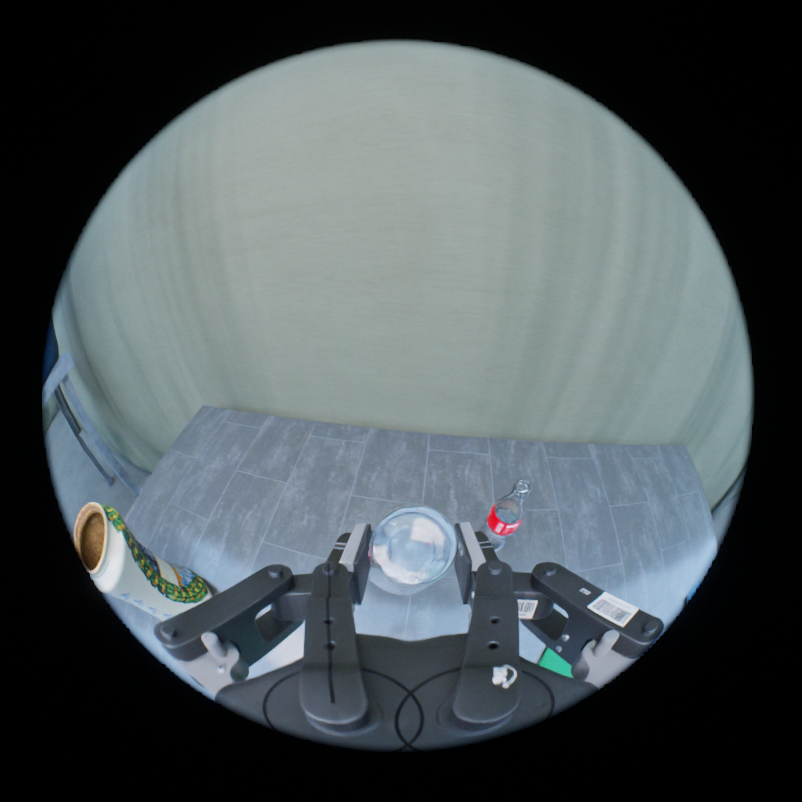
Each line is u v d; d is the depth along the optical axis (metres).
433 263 0.456
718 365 0.402
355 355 0.601
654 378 0.500
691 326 0.385
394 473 0.551
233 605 0.054
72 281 0.490
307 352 0.613
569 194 0.325
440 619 0.325
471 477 0.538
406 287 0.492
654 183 0.228
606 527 0.409
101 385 0.912
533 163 0.307
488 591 0.067
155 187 0.341
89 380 0.929
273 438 0.622
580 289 0.429
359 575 0.090
